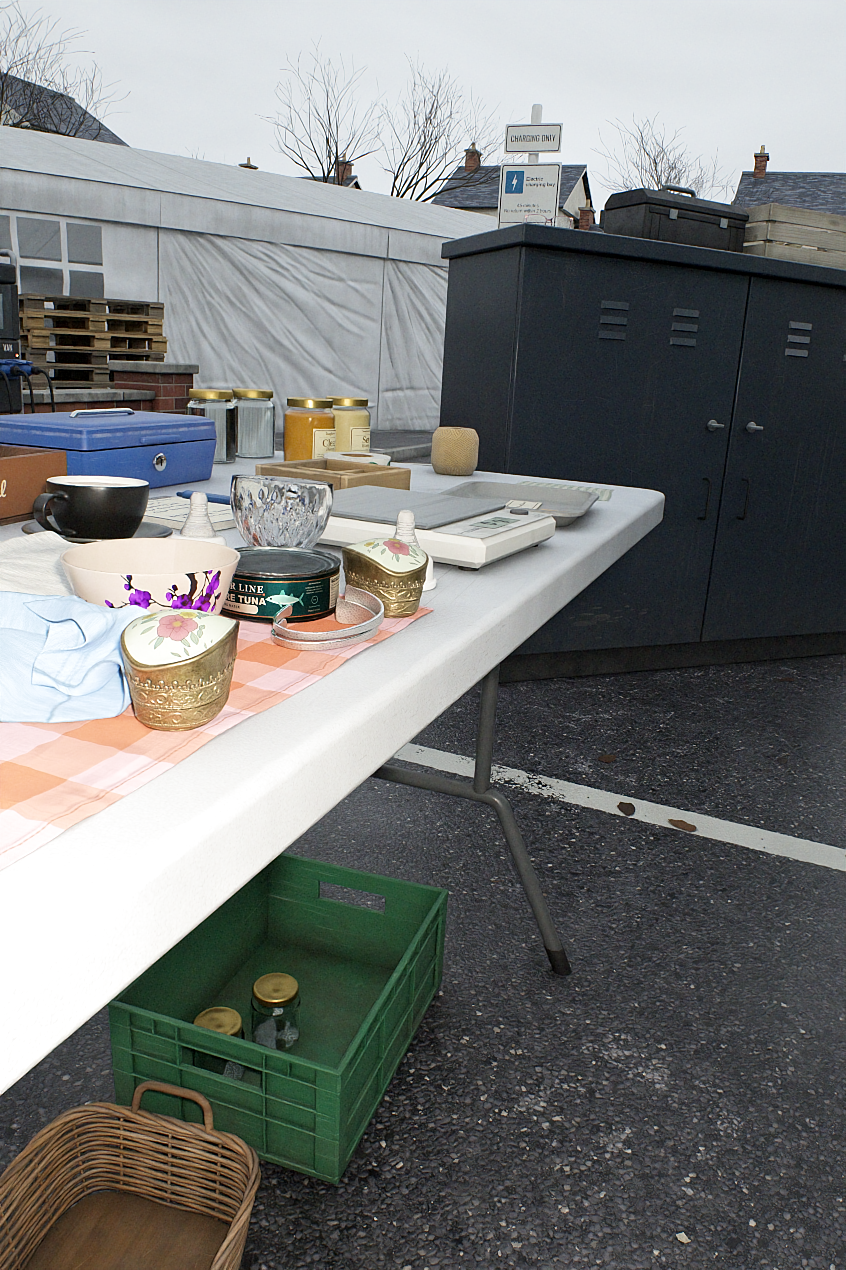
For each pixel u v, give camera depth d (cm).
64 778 35.6
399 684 49.5
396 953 138.7
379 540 60.6
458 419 279.4
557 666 280.6
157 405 526.5
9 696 41.4
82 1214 96.0
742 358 270.3
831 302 276.7
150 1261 91.4
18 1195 89.5
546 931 142.1
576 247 237.6
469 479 137.6
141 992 111.3
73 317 791.1
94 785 35.3
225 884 35.2
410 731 51.4
